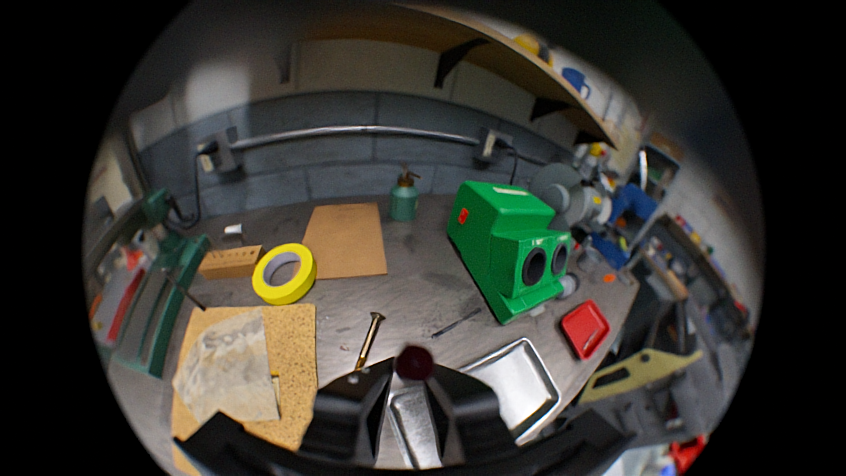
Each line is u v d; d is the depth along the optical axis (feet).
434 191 1.955
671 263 2.290
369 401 0.175
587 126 1.390
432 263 1.155
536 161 2.051
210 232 0.927
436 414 0.233
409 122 1.333
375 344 0.725
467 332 0.839
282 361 0.540
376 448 0.170
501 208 0.803
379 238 1.225
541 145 1.871
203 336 0.418
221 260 0.688
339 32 0.543
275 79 0.673
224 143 0.686
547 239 0.793
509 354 0.758
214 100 0.490
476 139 1.569
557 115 1.563
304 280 0.784
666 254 2.464
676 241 2.223
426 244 1.281
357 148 1.355
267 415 0.339
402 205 1.329
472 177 1.970
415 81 1.076
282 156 1.123
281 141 1.036
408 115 1.284
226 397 0.302
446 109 1.326
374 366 0.288
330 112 1.052
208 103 0.469
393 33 0.625
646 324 1.655
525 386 0.631
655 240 2.863
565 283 1.000
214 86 0.414
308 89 0.851
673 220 2.081
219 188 0.970
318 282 0.896
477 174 1.959
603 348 0.778
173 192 0.647
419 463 0.368
